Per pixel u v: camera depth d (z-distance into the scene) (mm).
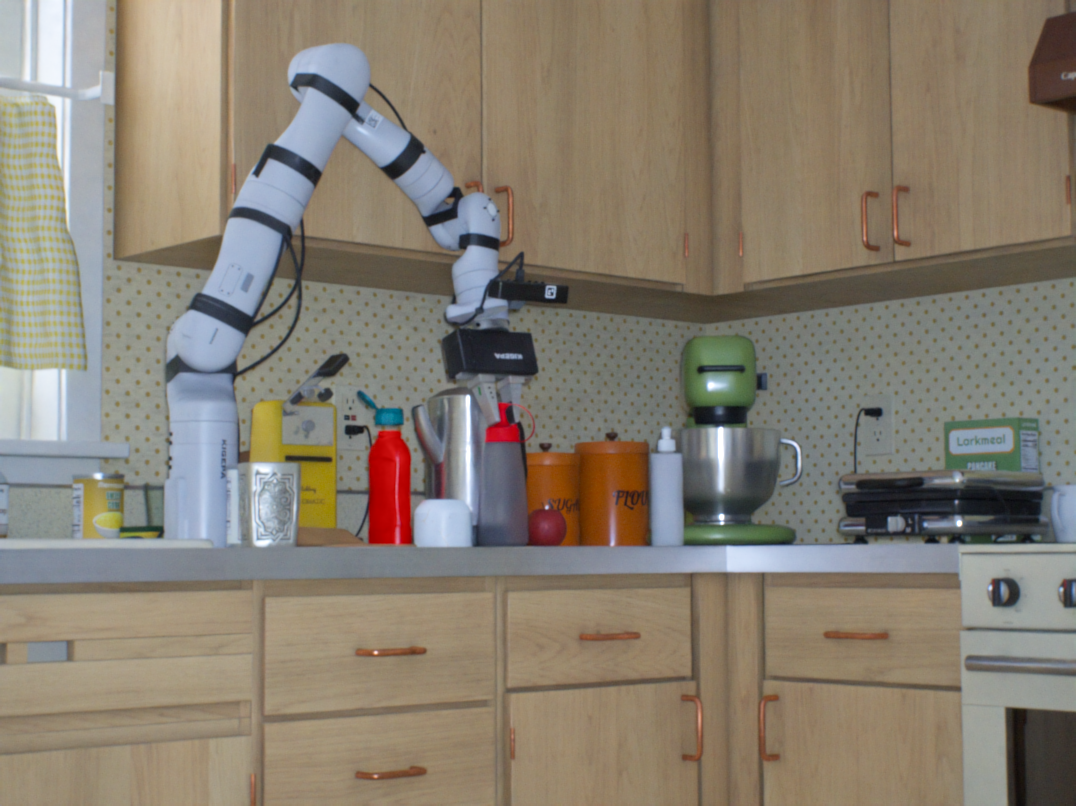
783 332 3780
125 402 3035
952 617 2711
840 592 2863
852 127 3251
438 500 2754
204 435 2594
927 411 3512
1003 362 3395
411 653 2564
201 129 2854
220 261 2621
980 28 3065
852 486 2952
